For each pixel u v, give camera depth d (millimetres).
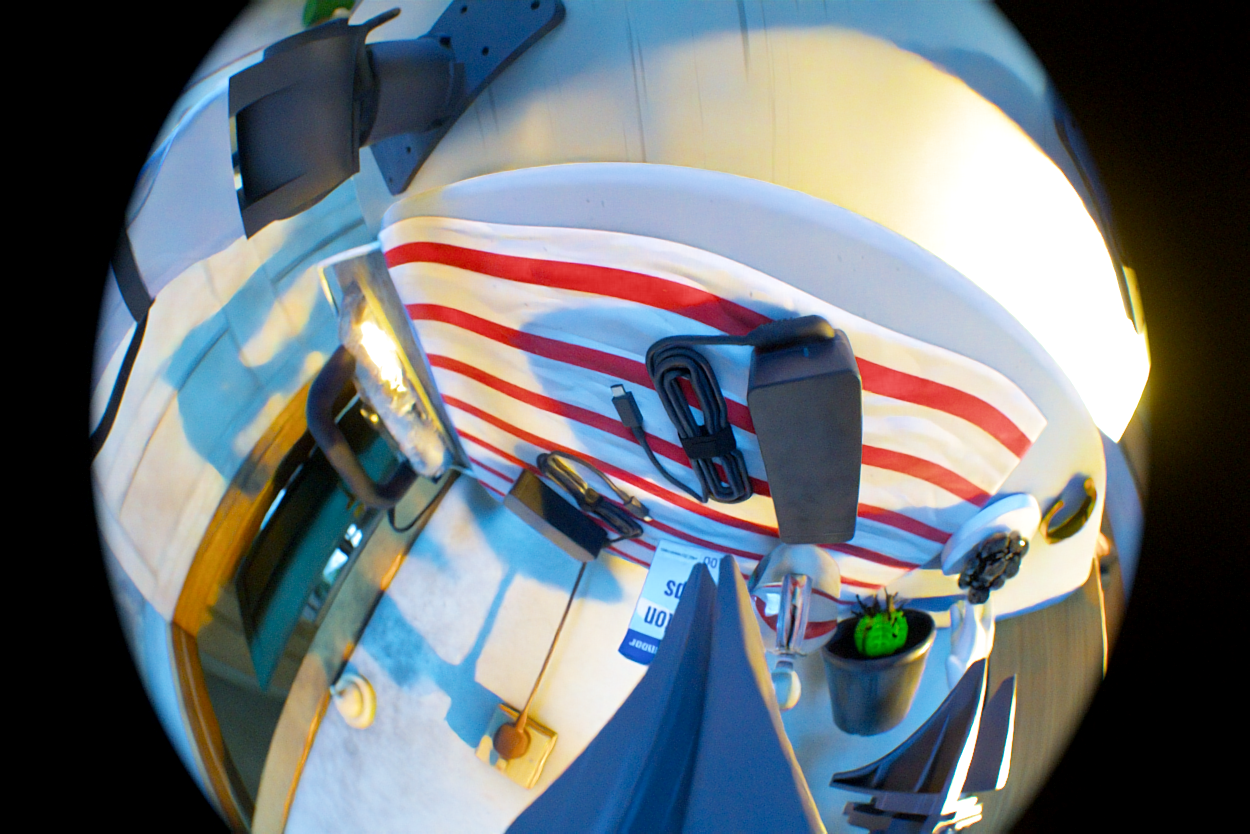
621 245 118
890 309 87
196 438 311
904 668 128
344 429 1407
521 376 202
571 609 402
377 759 206
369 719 240
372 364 249
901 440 116
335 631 308
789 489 130
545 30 83
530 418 230
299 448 1194
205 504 329
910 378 96
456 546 455
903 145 66
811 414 101
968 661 110
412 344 260
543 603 406
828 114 77
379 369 256
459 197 128
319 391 202
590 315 150
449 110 116
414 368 289
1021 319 63
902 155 69
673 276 120
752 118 95
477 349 203
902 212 86
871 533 164
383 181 178
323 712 216
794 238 91
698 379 142
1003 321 55
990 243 60
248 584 679
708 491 198
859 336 100
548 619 391
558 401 204
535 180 113
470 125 134
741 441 164
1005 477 83
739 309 118
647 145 122
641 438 186
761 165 108
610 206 111
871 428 121
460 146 146
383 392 267
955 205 65
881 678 136
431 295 184
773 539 210
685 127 109
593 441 217
